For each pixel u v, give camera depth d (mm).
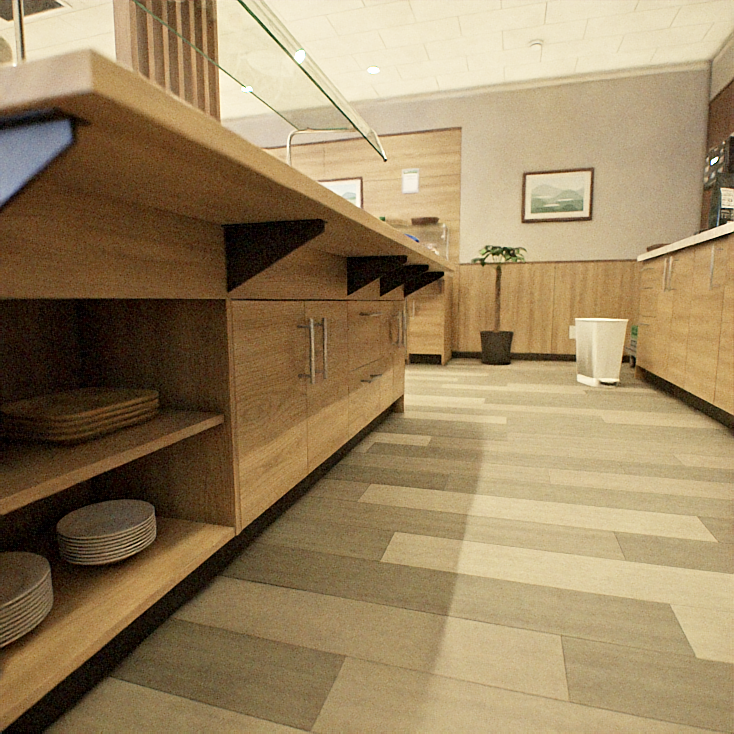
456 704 702
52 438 734
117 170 532
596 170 4439
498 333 4406
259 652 811
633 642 826
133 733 654
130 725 667
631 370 4072
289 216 832
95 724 668
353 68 4257
